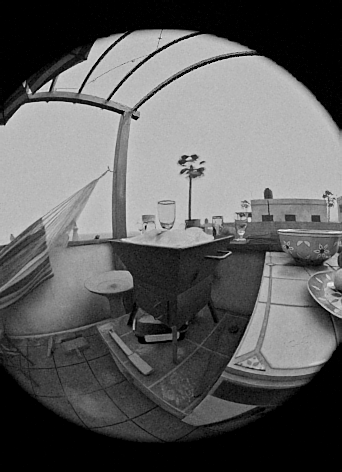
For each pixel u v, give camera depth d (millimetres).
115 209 1100
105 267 1188
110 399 248
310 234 153
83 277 1025
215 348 340
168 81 674
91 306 1052
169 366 283
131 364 287
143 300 445
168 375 244
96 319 1070
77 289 972
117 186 1091
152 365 289
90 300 1052
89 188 960
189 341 407
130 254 398
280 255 336
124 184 1140
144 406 237
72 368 406
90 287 708
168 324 362
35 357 293
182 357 322
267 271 228
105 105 859
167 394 163
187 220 813
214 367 249
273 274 206
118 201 1108
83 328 919
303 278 141
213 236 544
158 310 385
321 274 95
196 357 313
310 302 74
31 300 622
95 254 1119
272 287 157
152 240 443
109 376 449
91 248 1092
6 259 382
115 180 1094
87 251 1064
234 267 566
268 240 532
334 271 70
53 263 701
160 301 374
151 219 450
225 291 599
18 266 455
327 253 113
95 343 760
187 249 252
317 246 137
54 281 822
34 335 525
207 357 303
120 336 436
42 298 710
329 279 71
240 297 535
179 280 293
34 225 574
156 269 330
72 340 705
